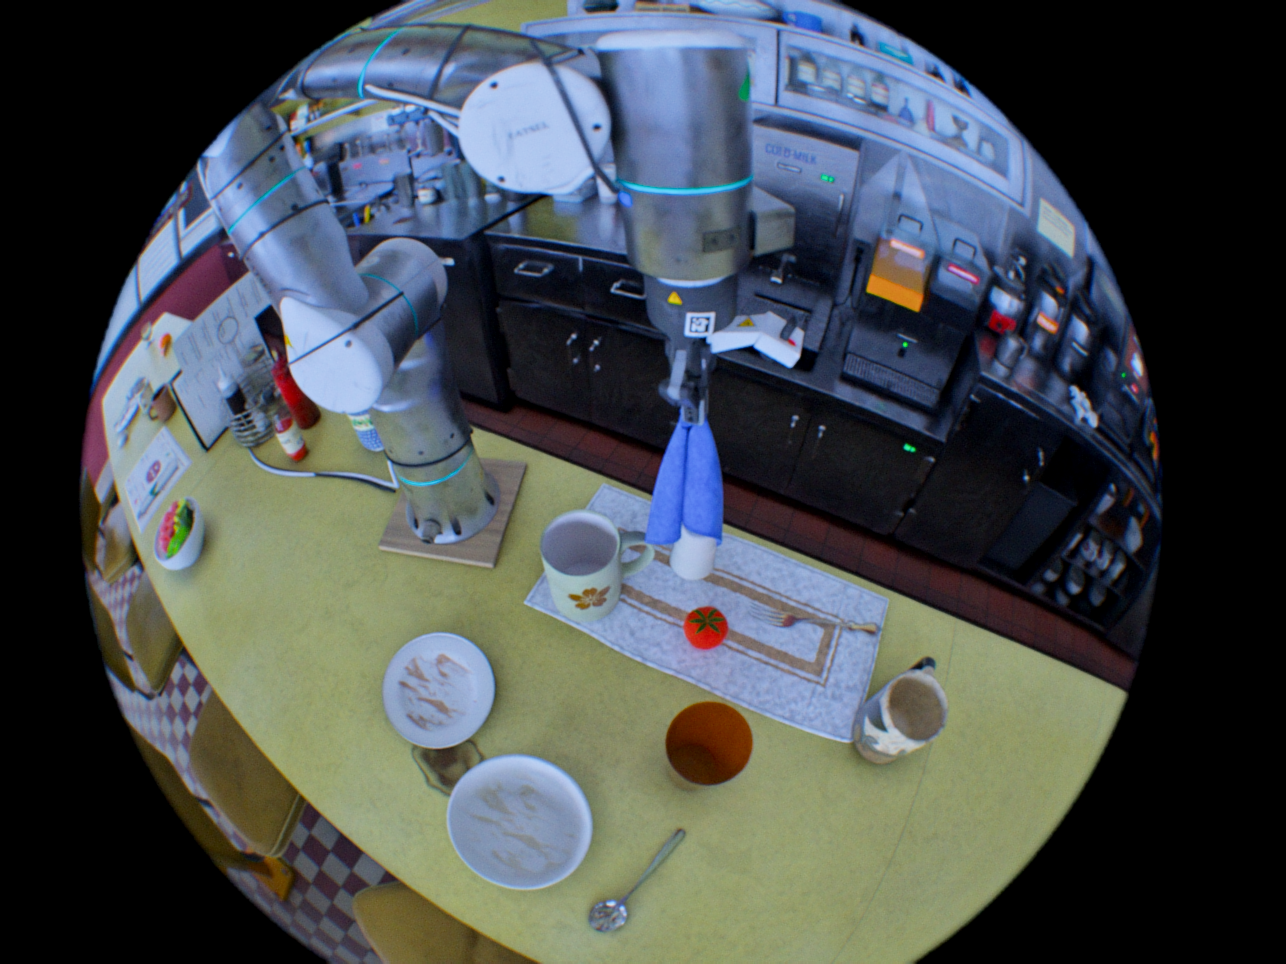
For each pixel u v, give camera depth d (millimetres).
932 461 1428
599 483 847
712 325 387
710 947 417
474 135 258
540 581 732
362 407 482
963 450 1348
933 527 1620
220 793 684
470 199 1891
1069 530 1293
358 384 455
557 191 306
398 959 531
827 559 1839
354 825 502
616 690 637
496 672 651
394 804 530
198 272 2388
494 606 712
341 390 463
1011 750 521
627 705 624
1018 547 1541
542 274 1637
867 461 1581
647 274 352
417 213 1843
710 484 534
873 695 613
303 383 458
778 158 1143
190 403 841
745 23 878
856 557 1839
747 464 1872
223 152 229
